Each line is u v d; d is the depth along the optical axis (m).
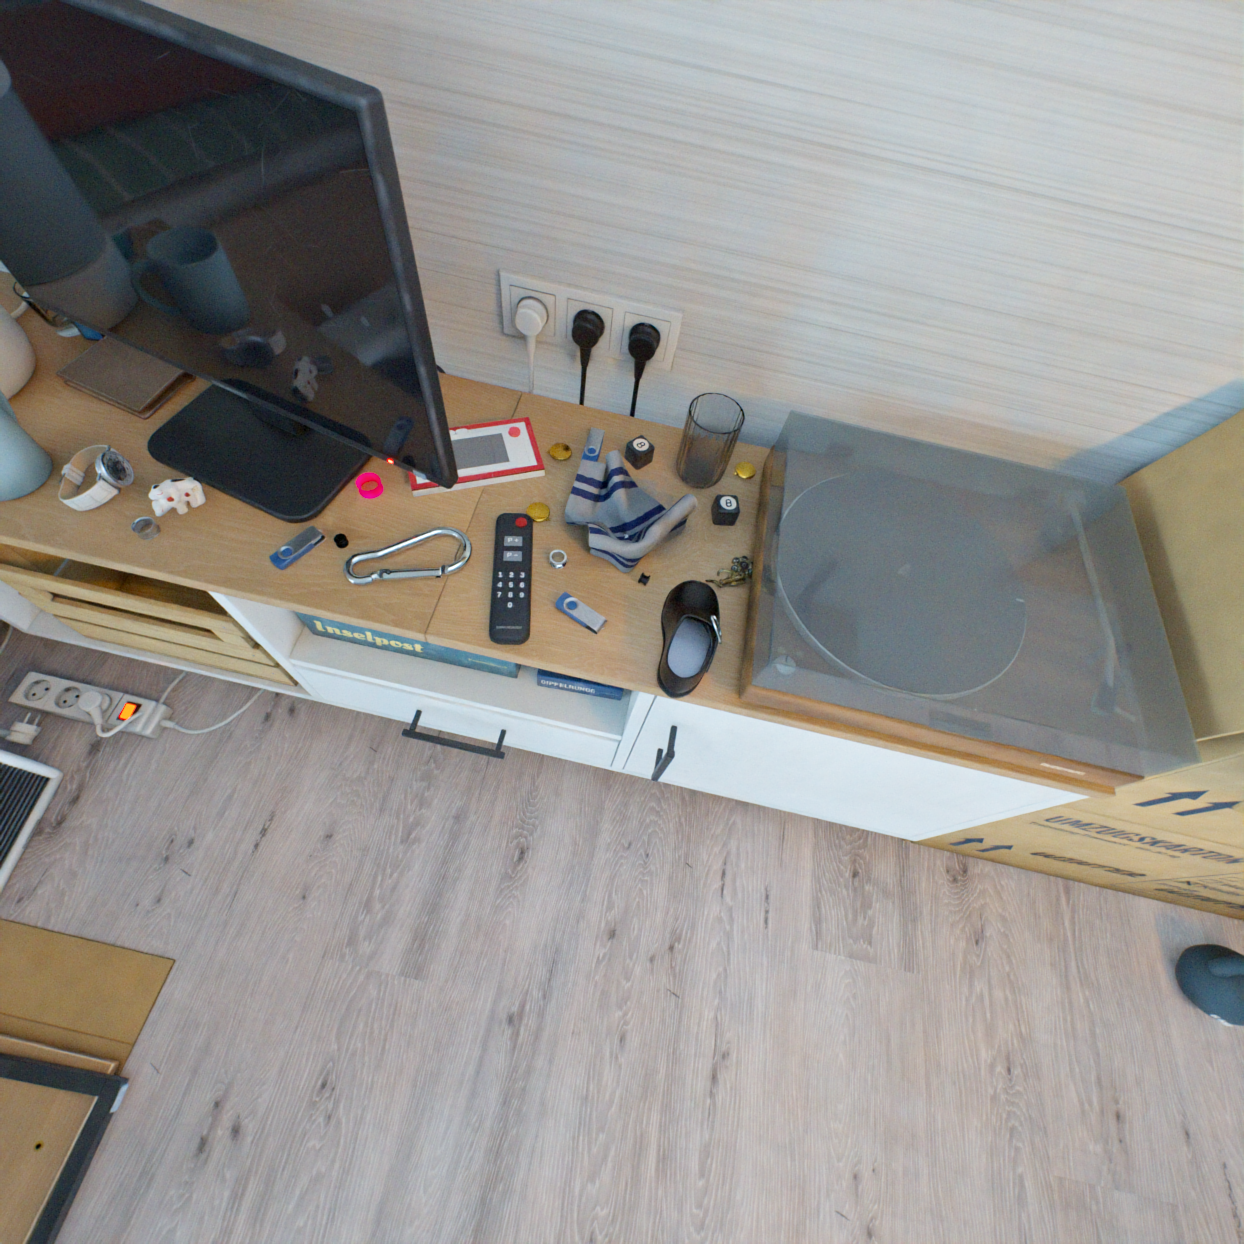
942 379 0.705
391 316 0.440
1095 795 0.627
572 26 0.500
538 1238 0.793
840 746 0.665
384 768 1.055
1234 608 0.574
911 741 0.623
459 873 0.989
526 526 0.680
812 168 0.551
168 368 0.730
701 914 0.998
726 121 0.534
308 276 0.444
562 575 0.673
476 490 0.716
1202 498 0.634
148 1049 0.842
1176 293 0.579
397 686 0.818
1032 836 0.906
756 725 0.662
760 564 0.648
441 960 0.929
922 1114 0.901
